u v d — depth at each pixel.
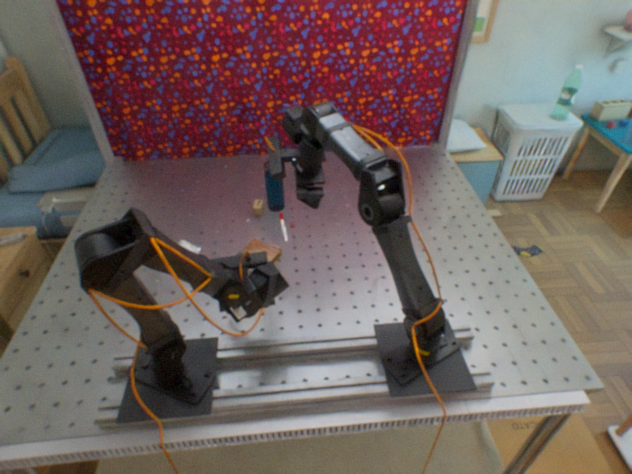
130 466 1.445
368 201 0.843
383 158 0.843
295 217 1.435
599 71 2.754
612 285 2.368
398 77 1.602
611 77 2.788
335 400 0.920
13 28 2.328
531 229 2.738
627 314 2.214
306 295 1.170
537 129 2.561
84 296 1.172
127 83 1.524
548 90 2.810
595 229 2.735
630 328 2.147
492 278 1.216
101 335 1.073
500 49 2.608
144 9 1.377
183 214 1.451
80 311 1.132
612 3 2.491
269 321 1.103
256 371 0.992
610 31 2.521
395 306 1.139
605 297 2.302
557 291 2.335
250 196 1.530
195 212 1.459
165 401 0.889
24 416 0.916
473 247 1.317
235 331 1.079
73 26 1.391
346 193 1.542
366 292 1.177
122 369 0.969
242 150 1.739
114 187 1.577
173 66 1.497
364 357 1.033
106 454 0.890
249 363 1.003
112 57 1.462
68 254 1.301
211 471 1.431
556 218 2.823
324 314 1.119
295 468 1.436
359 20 1.456
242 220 1.424
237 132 1.685
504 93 2.798
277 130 1.698
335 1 1.414
